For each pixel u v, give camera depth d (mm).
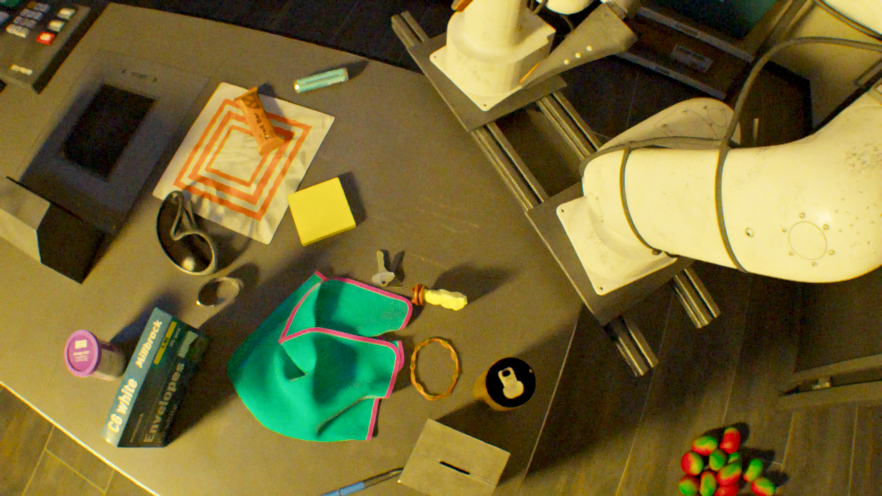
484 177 724
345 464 585
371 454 590
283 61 801
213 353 631
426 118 759
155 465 573
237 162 729
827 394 1204
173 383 567
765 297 1602
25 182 723
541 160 735
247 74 792
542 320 652
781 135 1856
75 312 644
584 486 1393
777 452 1402
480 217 702
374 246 686
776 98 1929
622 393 1495
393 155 736
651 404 1480
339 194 700
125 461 571
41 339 626
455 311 655
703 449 1360
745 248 257
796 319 1428
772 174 226
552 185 721
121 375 614
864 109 216
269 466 581
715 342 1548
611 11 311
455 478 481
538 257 682
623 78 1926
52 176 727
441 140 746
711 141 270
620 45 315
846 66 1614
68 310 644
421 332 645
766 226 234
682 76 1826
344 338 623
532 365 631
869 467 1367
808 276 227
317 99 772
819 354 1256
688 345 1546
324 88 779
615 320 620
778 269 243
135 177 724
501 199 712
